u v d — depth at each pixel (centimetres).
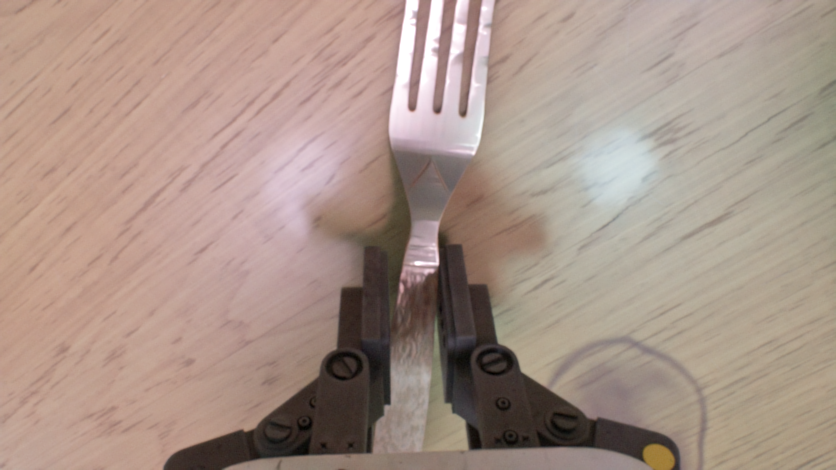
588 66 17.7
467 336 16.0
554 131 18.6
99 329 22.5
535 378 22.6
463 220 20.0
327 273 21.1
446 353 16.8
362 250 20.6
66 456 25.4
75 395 23.9
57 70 18.4
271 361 22.8
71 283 21.7
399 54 17.5
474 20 17.3
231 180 19.7
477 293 18.4
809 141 18.4
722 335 21.5
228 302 21.7
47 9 17.6
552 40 17.5
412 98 18.3
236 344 22.5
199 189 19.9
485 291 18.4
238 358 22.8
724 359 22.0
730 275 20.5
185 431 24.5
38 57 18.2
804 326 21.2
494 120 18.5
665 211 19.6
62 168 19.8
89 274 21.5
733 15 16.9
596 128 18.5
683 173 19.0
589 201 19.5
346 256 20.7
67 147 19.4
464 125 18.4
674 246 20.1
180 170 19.6
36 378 23.6
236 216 20.3
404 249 20.5
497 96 18.2
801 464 24.0
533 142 18.8
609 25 17.2
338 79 18.2
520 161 19.1
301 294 21.5
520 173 19.2
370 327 16.2
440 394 23.1
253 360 22.8
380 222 20.1
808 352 21.7
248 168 19.5
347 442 13.8
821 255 20.0
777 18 16.9
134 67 18.3
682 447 23.8
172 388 23.5
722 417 23.1
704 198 19.3
